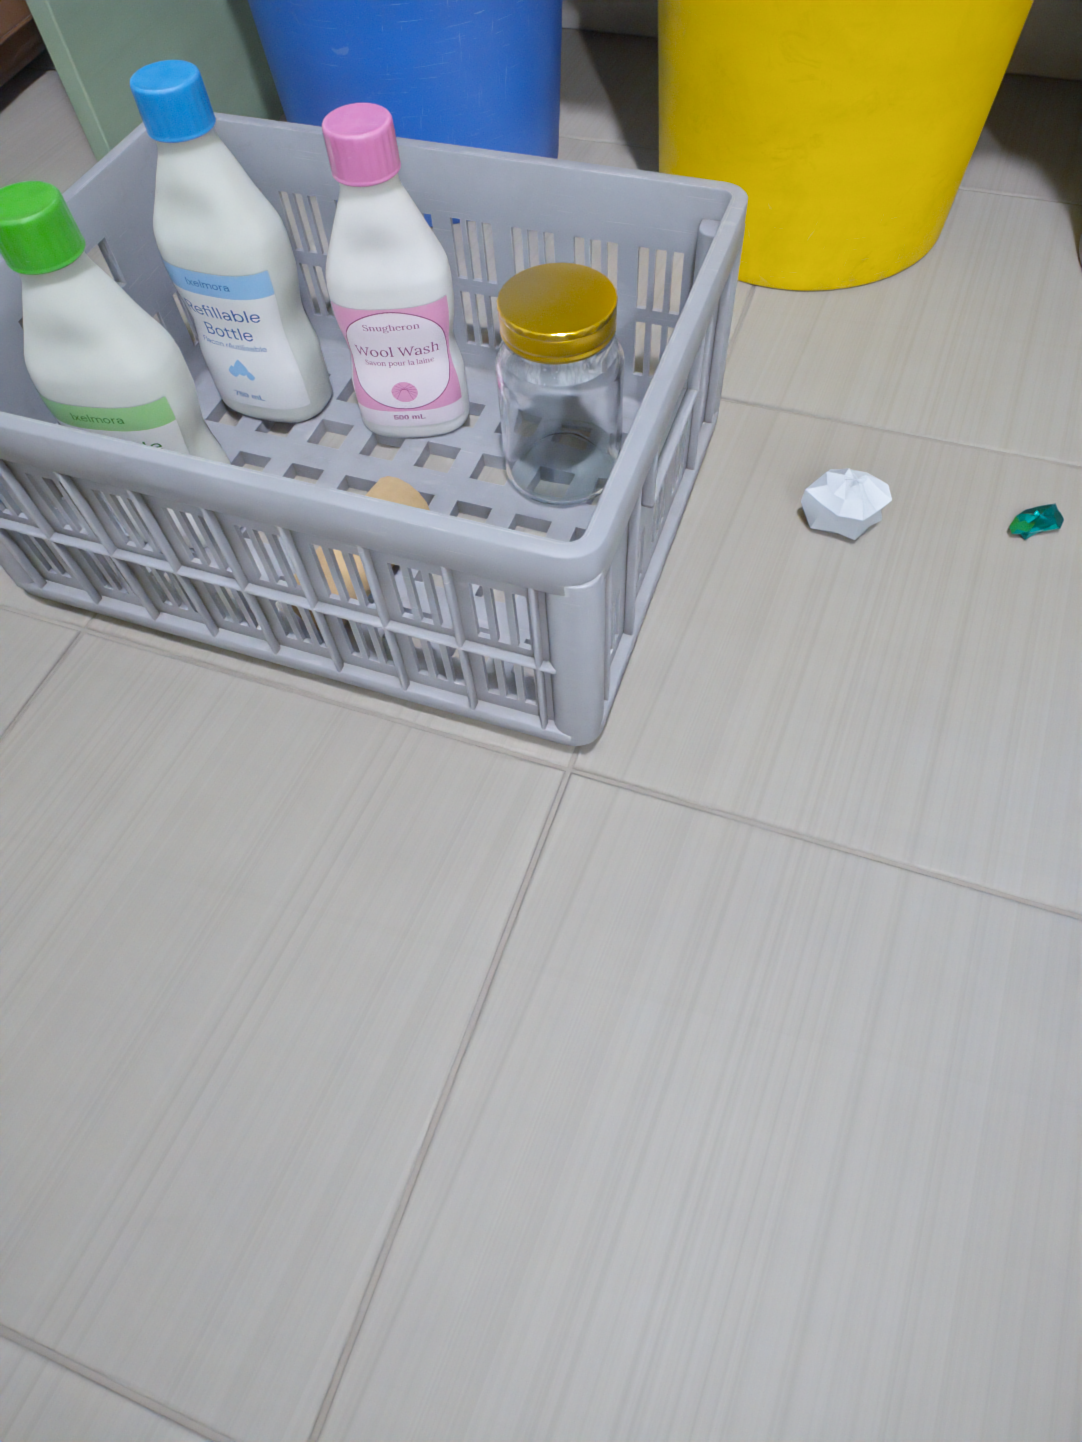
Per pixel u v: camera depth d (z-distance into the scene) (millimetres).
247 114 892
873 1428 357
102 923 484
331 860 497
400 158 572
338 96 731
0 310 524
